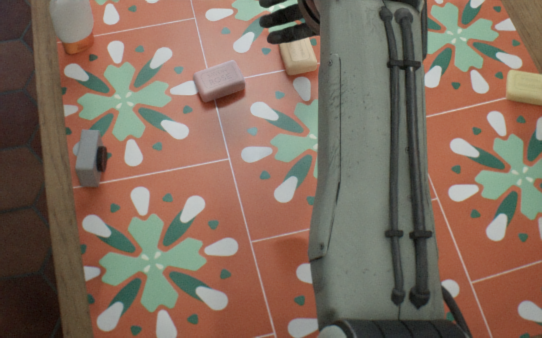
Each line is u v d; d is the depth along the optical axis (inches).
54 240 33.04
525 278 32.14
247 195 34.71
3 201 67.32
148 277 32.03
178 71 39.00
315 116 37.47
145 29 40.66
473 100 38.17
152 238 33.22
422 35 22.80
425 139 20.61
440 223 33.90
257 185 35.04
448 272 32.39
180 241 33.17
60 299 31.29
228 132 36.81
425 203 19.73
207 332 30.55
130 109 37.49
